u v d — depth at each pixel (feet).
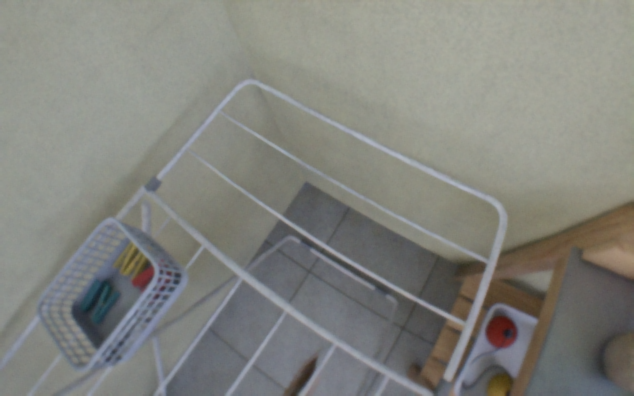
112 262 1.315
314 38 1.616
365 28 1.342
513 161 1.425
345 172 3.046
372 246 3.822
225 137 2.427
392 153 1.555
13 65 0.994
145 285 1.288
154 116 1.739
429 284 3.459
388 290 3.466
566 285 1.197
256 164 3.021
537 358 1.042
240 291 3.556
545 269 1.730
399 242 3.822
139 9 1.428
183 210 2.265
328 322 3.284
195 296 2.881
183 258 2.472
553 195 1.435
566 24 0.821
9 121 1.030
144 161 1.775
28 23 1.002
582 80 0.909
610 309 1.085
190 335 3.089
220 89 2.178
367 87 1.675
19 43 0.993
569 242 1.434
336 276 3.623
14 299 1.165
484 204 1.931
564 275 1.244
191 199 2.310
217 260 3.028
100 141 1.463
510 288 2.818
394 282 3.519
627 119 0.893
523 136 1.261
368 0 1.214
